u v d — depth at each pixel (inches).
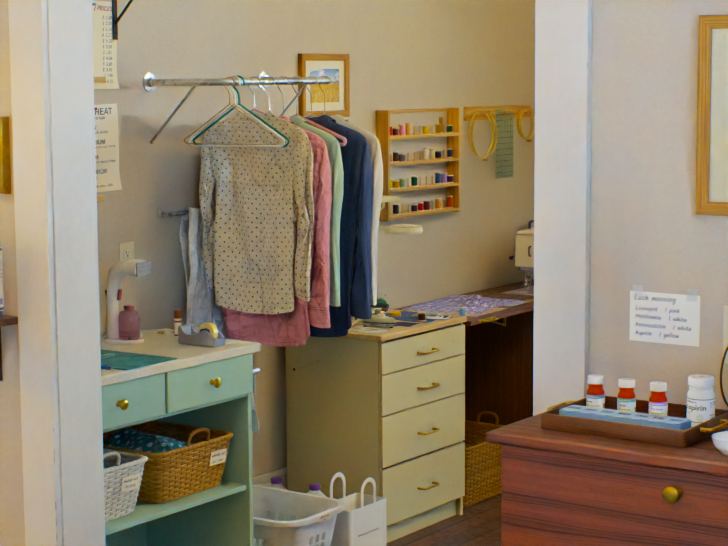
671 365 129.36
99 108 209.82
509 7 291.00
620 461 114.44
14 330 171.84
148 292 219.54
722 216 125.68
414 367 240.08
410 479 241.01
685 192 127.22
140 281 218.14
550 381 134.84
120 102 212.93
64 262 168.35
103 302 212.72
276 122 213.56
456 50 277.74
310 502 227.26
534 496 118.70
